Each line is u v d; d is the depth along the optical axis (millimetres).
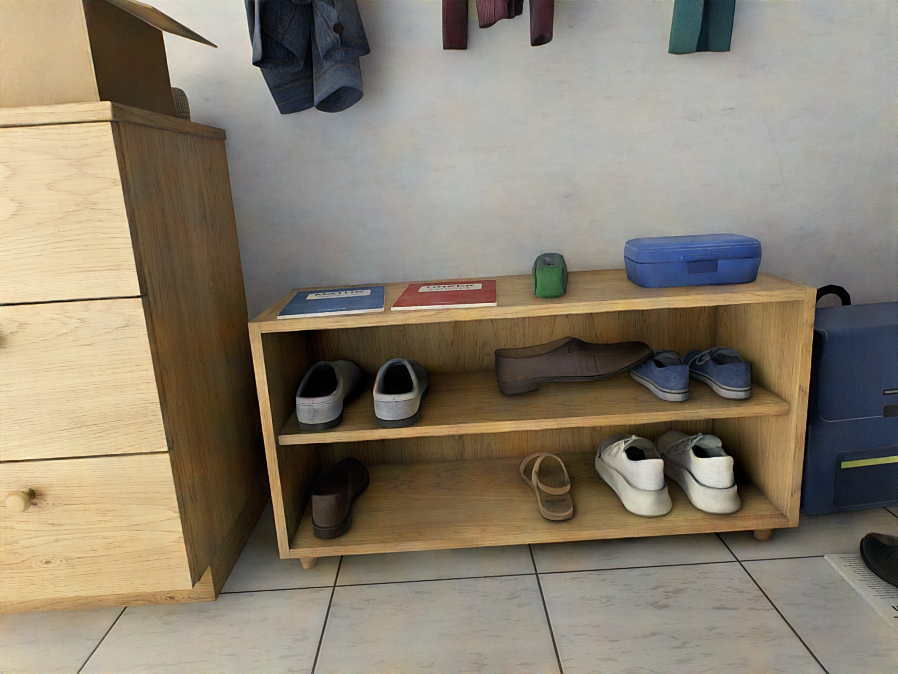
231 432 1197
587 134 1283
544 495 1200
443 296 1107
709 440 1194
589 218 1322
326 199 1305
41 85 858
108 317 883
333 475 1349
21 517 953
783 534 1163
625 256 1198
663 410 1084
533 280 1055
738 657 881
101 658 954
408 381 1287
